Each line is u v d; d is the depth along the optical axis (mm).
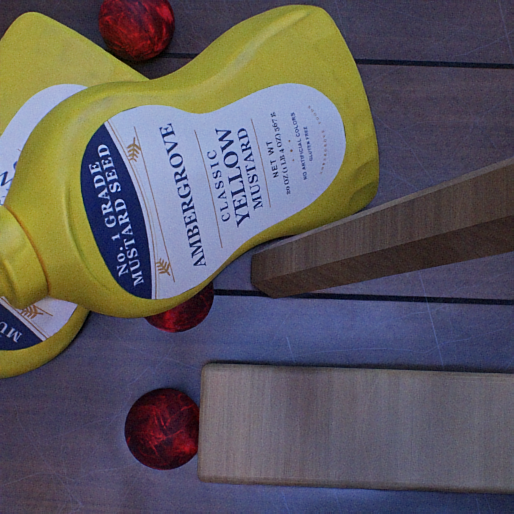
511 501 471
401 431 426
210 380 429
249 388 429
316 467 425
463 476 424
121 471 474
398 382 429
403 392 428
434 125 493
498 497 472
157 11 468
